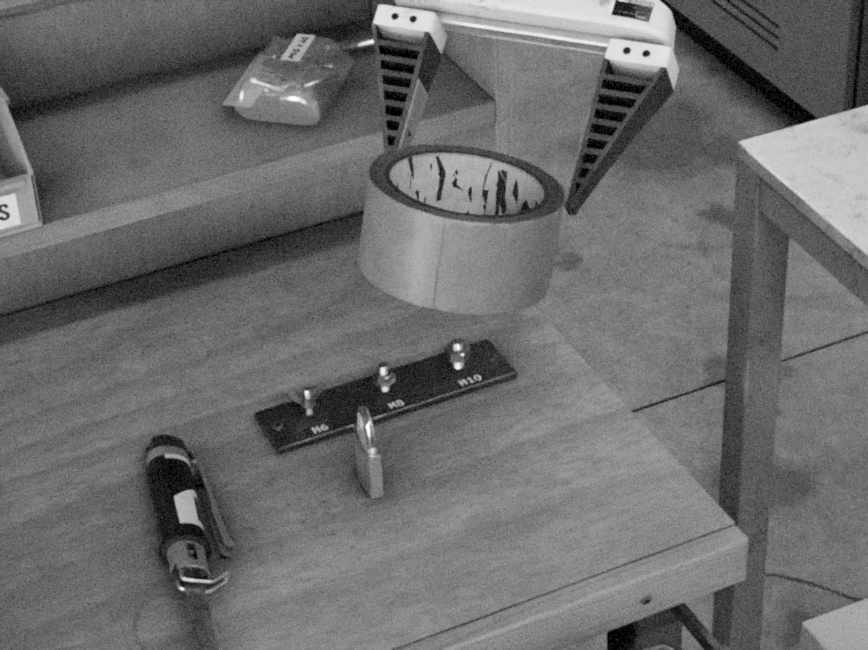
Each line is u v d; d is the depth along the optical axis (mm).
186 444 1485
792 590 2579
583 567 1364
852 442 2809
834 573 2601
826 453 2792
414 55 1137
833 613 2087
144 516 1423
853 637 2059
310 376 1545
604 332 3037
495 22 1133
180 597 1355
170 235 1661
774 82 3396
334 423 1488
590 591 1345
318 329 1594
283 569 1374
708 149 3445
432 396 1510
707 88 3611
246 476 1453
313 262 1669
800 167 1762
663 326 3043
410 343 1574
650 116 1105
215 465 1465
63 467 1469
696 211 3292
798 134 1806
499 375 1527
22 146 1383
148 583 1368
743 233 1837
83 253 1634
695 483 1428
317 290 1637
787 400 2889
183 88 1551
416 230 1042
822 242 1717
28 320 1619
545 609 1333
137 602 1353
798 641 2506
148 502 1435
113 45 1550
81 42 1537
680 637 1452
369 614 1335
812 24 3241
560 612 1335
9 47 1514
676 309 3077
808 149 1785
